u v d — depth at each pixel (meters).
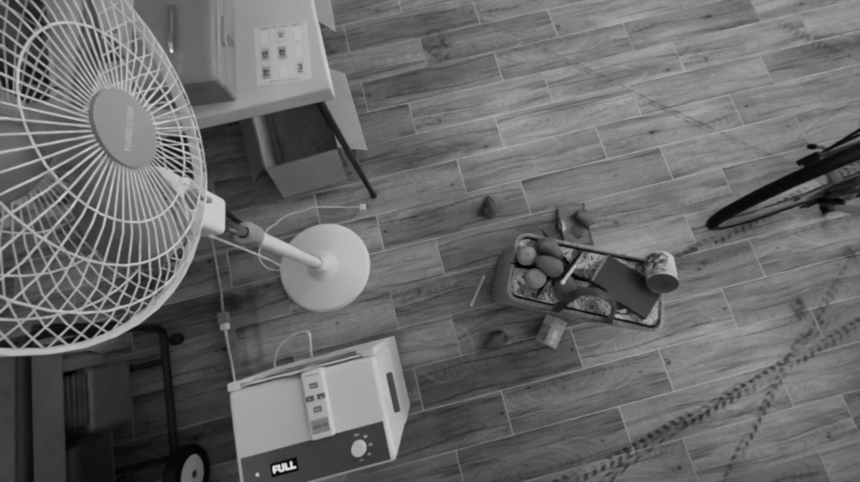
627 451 1.281
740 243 1.432
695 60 1.606
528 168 1.509
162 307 1.407
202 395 1.337
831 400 1.308
